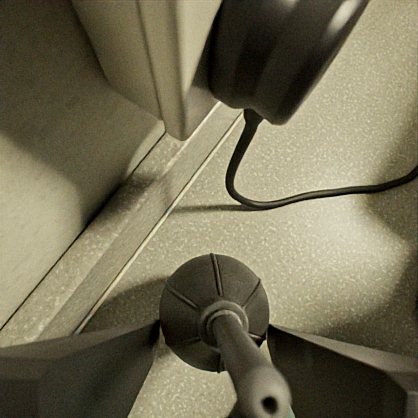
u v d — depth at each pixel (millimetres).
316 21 52
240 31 54
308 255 199
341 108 233
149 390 171
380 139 228
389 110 236
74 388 60
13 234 93
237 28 54
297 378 92
